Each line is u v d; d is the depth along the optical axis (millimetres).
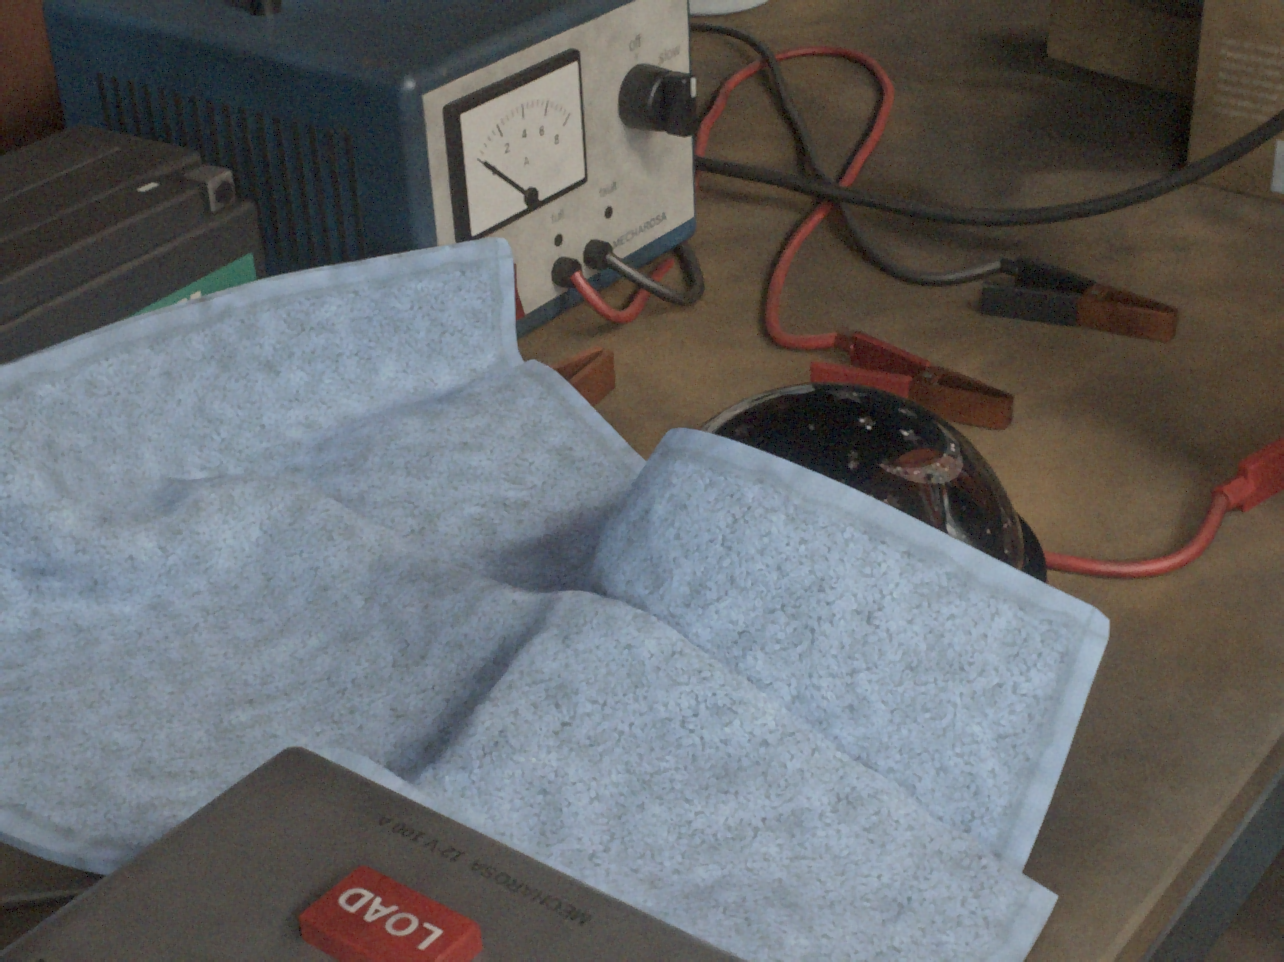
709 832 501
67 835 543
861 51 1092
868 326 800
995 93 1025
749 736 504
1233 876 568
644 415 744
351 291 717
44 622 630
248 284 700
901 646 508
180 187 678
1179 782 549
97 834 542
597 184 791
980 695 510
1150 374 754
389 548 628
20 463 618
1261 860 589
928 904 489
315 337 719
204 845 449
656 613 525
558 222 778
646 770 506
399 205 718
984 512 532
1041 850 527
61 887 524
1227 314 795
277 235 766
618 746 509
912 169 941
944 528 521
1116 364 762
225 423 707
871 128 990
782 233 884
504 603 567
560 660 523
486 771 515
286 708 588
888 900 490
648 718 509
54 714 592
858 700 508
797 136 985
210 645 619
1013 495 683
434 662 575
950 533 521
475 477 673
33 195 677
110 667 612
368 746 565
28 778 566
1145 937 512
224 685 601
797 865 498
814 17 1147
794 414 537
